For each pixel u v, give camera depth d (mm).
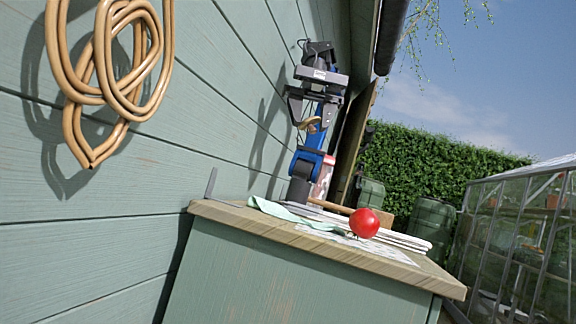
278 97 1131
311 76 914
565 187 2799
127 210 534
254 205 854
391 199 5622
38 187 375
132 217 555
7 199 345
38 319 425
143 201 568
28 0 314
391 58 2214
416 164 5624
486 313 5027
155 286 685
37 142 359
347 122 3391
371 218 765
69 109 340
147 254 625
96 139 435
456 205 5500
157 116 542
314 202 1495
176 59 553
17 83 324
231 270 680
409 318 628
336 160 3364
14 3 303
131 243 568
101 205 476
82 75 344
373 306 638
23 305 398
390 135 5719
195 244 695
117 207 509
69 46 365
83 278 482
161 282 705
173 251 718
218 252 687
